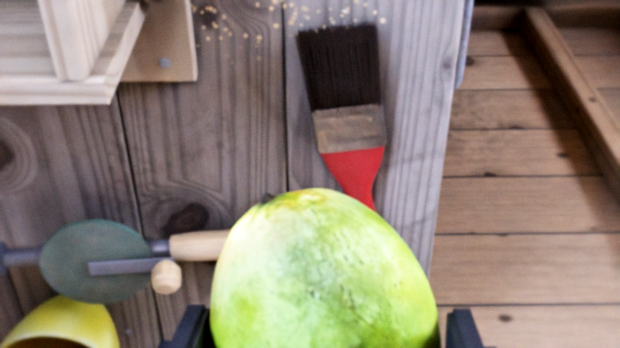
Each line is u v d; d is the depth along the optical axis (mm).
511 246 890
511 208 949
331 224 212
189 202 578
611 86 1208
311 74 495
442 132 540
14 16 421
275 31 491
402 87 517
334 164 540
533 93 1191
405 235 600
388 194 574
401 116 532
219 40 495
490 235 906
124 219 587
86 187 568
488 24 1384
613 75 1239
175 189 570
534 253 879
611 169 978
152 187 569
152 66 492
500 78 1232
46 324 573
